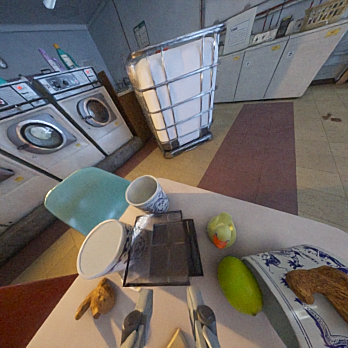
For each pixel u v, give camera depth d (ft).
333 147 3.671
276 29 6.229
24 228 3.700
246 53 6.372
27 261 3.472
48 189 4.138
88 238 0.649
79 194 1.598
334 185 2.875
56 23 11.407
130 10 9.820
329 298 0.335
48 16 10.185
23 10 8.774
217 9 7.221
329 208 2.567
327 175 3.093
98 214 1.836
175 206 1.059
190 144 5.251
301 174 3.293
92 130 4.701
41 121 3.400
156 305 0.643
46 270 3.138
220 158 4.608
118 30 11.644
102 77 4.685
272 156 4.024
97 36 13.536
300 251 0.506
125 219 1.092
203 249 0.774
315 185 2.986
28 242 3.911
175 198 1.122
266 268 0.469
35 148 3.485
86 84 3.924
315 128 4.489
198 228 0.875
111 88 4.896
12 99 2.918
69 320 0.687
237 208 0.909
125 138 6.114
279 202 2.909
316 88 6.906
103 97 4.538
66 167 4.363
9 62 10.197
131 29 10.890
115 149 5.841
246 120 6.249
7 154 3.372
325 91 6.376
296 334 0.337
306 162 3.527
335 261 0.429
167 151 5.433
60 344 0.628
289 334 0.436
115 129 5.478
